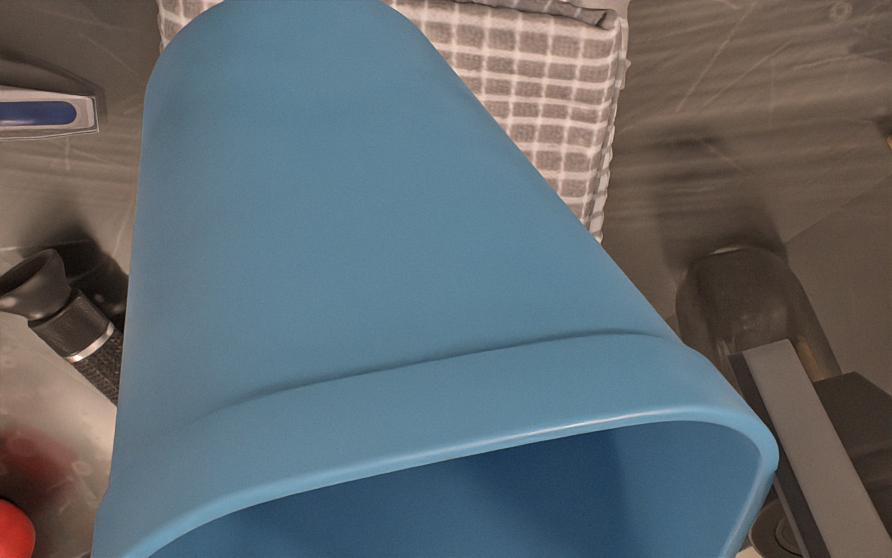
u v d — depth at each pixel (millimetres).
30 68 430
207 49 130
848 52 392
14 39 422
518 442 74
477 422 74
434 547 131
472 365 79
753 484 92
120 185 460
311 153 105
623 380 78
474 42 327
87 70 427
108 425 552
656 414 76
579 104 347
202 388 80
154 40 416
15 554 561
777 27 389
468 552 131
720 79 403
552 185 371
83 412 548
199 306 89
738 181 429
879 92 400
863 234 438
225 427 75
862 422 95
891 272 448
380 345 82
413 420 74
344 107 113
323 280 88
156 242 103
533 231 96
